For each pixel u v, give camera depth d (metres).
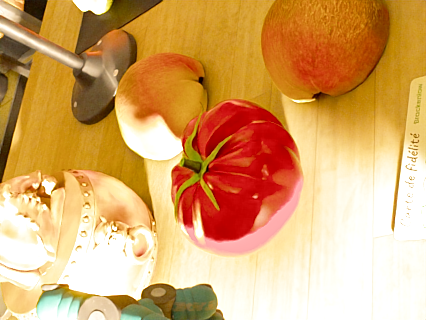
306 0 0.401
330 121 0.417
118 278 0.464
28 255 0.451
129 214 0.480
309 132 0.428
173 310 0.272
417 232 0.342
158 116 0.506
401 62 0.392
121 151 0.592
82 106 0.652
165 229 0.503
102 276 0.458
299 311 0.382
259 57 0.494
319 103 0.430
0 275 0.462
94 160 0.622
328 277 0.376
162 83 0.508
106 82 0.631
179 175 0.407
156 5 0.641
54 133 0.707
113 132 0.614
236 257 0.436
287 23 0.405
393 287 0.343
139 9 0.661
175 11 0.610
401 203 0.355
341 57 0.398
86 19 0.747
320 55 0.398
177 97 0.506
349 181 0.389
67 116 0.698
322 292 0.375
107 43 0.658
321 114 0.425
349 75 0.404
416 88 0.375
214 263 0.450
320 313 0.371
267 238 0.381
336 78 0.405
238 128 0.389
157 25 0.625
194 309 0.273
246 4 0.530
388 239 0.355
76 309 0.236
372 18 0.400
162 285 0.279
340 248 0.377
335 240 0.381
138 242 0.476
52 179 0.489
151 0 0.648
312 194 0.407
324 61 0.399
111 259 0.460
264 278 0.411
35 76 0.802
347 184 0.389
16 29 0.600
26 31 0.606
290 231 0.409
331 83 0.408
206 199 0.377
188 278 0.464
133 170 0.566
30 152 0.734
